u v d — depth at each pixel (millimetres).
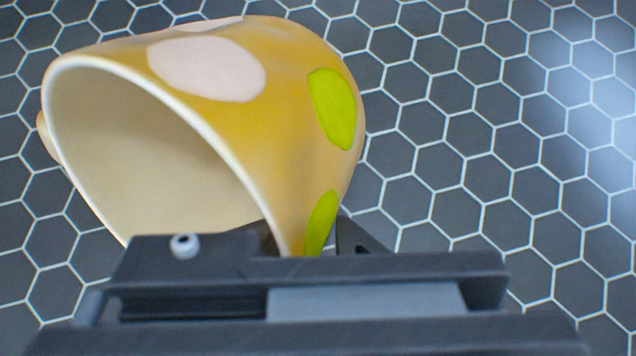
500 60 289
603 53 292
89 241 249
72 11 302
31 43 294
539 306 238
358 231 134
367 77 285
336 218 141
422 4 304
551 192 259
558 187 260
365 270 85
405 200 258
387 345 70
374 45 293
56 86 125
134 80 96
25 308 237
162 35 128
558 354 71
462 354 70
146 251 92
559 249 248
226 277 85
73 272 243
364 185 261
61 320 235
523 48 293
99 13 302
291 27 149
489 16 301
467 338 71
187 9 302
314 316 79
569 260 246
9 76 285
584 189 260
